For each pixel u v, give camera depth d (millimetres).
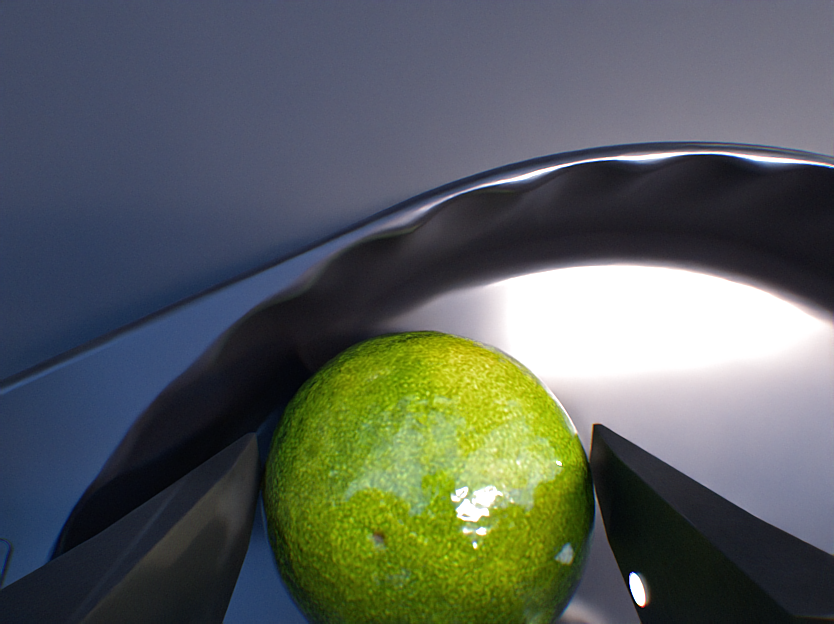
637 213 140
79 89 157
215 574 102
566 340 157
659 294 158
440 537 97
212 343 112
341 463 103
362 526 100
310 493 105
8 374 157
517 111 162
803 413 159
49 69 157
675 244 155
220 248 159
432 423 102
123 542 85
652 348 158
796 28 164
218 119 159
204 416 133
